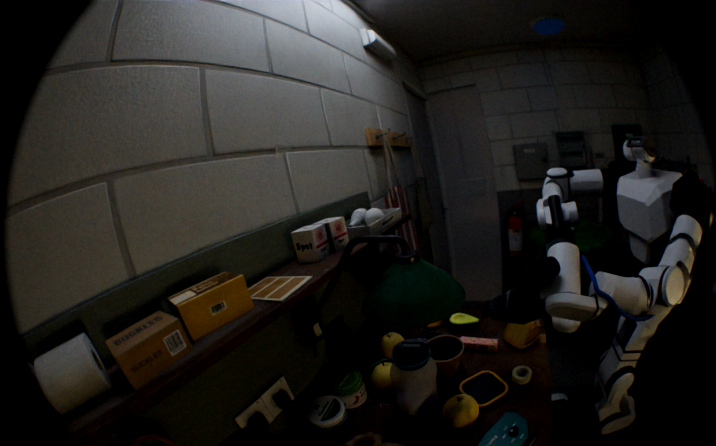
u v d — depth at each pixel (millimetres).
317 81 789
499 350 678
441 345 685
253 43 541
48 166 170
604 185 645
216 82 462
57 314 178
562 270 349
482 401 501
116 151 288
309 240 575
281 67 639
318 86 796
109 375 209
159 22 298
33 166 141
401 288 423
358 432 513
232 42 482
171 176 391
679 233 248
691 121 585
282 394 511
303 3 713
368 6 1094
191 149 426
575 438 675
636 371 896
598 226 1445
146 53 297
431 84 2107
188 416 331
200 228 446
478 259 2447
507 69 1745
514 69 1715
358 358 810
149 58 307
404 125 1524
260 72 575
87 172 242
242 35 505
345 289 823
